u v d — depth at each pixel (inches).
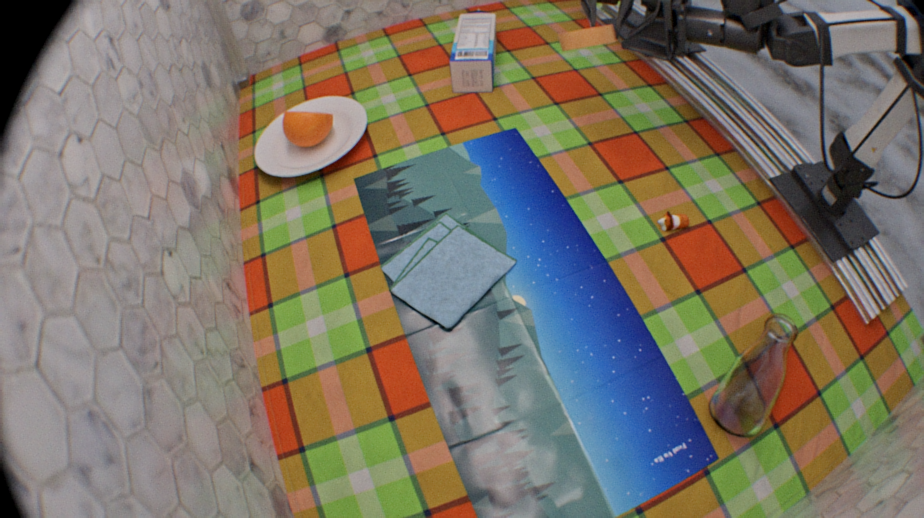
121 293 12.18
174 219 18.25
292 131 29.39
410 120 33.31
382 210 29.00
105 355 10.28
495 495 20.70
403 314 25.40
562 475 21.05
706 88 34.57
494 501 20.56
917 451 11.99
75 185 10.06
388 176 30.44
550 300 25.56
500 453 21.68
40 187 8.02
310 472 21.25
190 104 23.11
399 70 36.98
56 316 8.20
